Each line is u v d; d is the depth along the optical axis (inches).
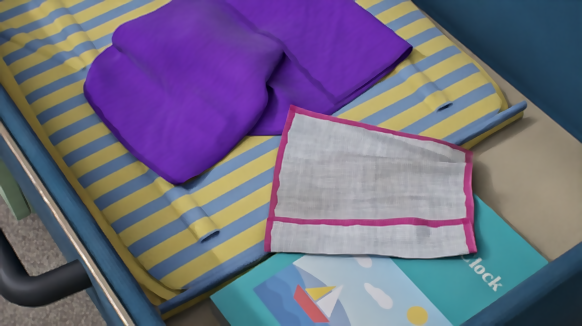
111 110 23.14
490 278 19.79
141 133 22.63
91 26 25.40
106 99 23.31
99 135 22.81
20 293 18.20
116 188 21.76
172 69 23.29
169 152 21.97
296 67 24.00
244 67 22.81
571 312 17.89
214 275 20.10
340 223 20.65
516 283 19.70
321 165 21.91
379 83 23.85
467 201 20.82
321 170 21.82
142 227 21.02
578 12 21.18
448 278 19.80
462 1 24.82
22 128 18.10
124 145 22.38
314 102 23.23
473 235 20.44
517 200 22.10
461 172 21.27
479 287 19.65
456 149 22.27
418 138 22.46
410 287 19.67
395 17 25.41
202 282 20.00
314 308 19.37
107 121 22.92
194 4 25.03
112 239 21.16
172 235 20.84
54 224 19.50
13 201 38.56
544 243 21.30
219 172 21.99
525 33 23.17
